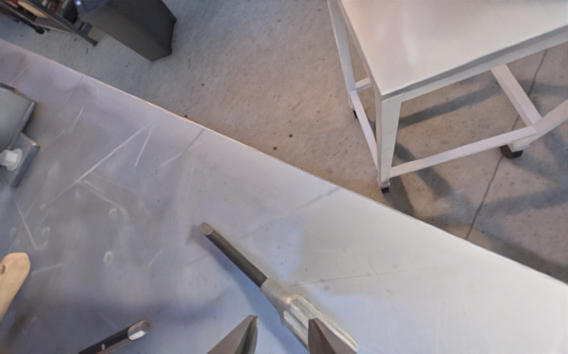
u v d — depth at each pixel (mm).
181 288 172
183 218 187
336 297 133
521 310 105
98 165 245
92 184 241
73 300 210
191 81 1506
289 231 153
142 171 218
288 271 147
